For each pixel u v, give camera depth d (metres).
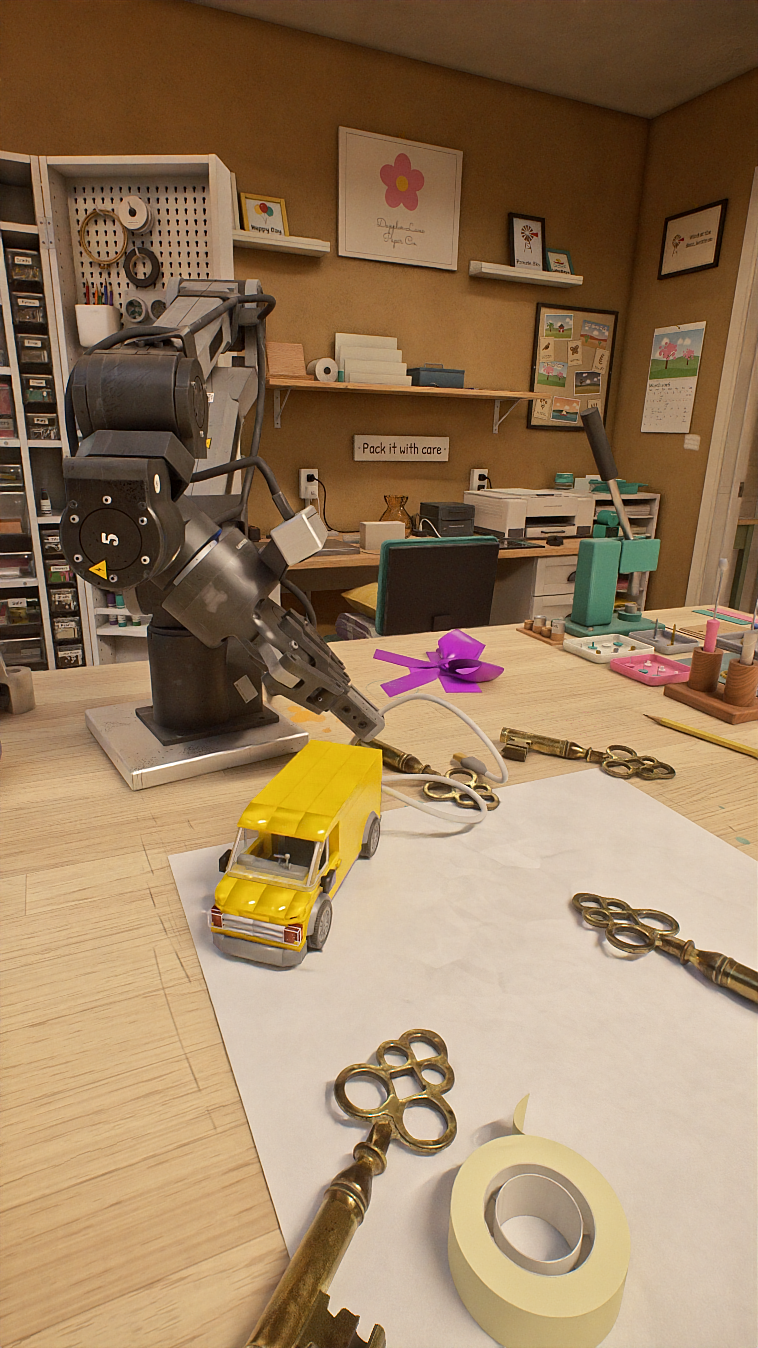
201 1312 0.217
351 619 2.432
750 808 0.522
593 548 0.929
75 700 0.696
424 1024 0.323
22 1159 0.261
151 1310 0.217
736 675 0.683
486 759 0.591
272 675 0.460
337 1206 0.231
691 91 2.812
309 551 0.454
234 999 0.335
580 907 0.396
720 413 2.899
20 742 0.601
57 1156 0.262
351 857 0.415
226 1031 0.317
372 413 2.951
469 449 3.181
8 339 1.903
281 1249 0.234
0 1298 0.219
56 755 0.579
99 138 2.311
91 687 0.731
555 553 2.754
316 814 0.377
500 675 0.799
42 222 1.854
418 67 2.634
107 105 2.295
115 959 0.359
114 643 2.330
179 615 0.484
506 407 3.194
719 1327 0.215
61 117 2.256
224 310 0.548
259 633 0.474
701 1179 0.258
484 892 0.417
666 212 3.047
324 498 2.897
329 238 2.684
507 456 3.270
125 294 1.978
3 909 0.394
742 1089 0.295
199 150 2.433
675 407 3.108
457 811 0.506
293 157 2.555
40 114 2.233
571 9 2.293
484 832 0.480
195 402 0.457
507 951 0.370
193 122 2.402
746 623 1.047
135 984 0.344
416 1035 0.311
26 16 2.152
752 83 2.638
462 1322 0.215
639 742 0.631
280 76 2.465
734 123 2.720
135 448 0.433
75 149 2.295
